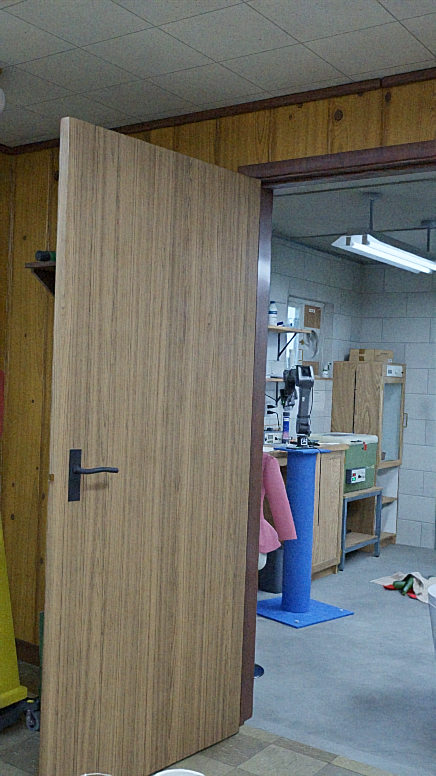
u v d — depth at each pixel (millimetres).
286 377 4833
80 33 2417
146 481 2576
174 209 2617
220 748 2872
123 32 2398
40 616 3112
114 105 3060
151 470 2591
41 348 3605
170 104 3024
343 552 5591
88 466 2395
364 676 3624
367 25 2287
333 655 3884
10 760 2725
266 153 2944
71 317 2323
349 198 4476
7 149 3666
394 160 2654
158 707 2663
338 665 3751
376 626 4369
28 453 3650
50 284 3468
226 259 2820
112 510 2473
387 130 2682
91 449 2400
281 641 4061
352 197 4449
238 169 2995
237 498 2923
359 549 6294
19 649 3657
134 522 2545
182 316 2667
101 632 2462
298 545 4506
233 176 2828
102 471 2352
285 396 4914
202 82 2784
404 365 6532
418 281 6526
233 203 2835
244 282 2899
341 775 2710
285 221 5207
